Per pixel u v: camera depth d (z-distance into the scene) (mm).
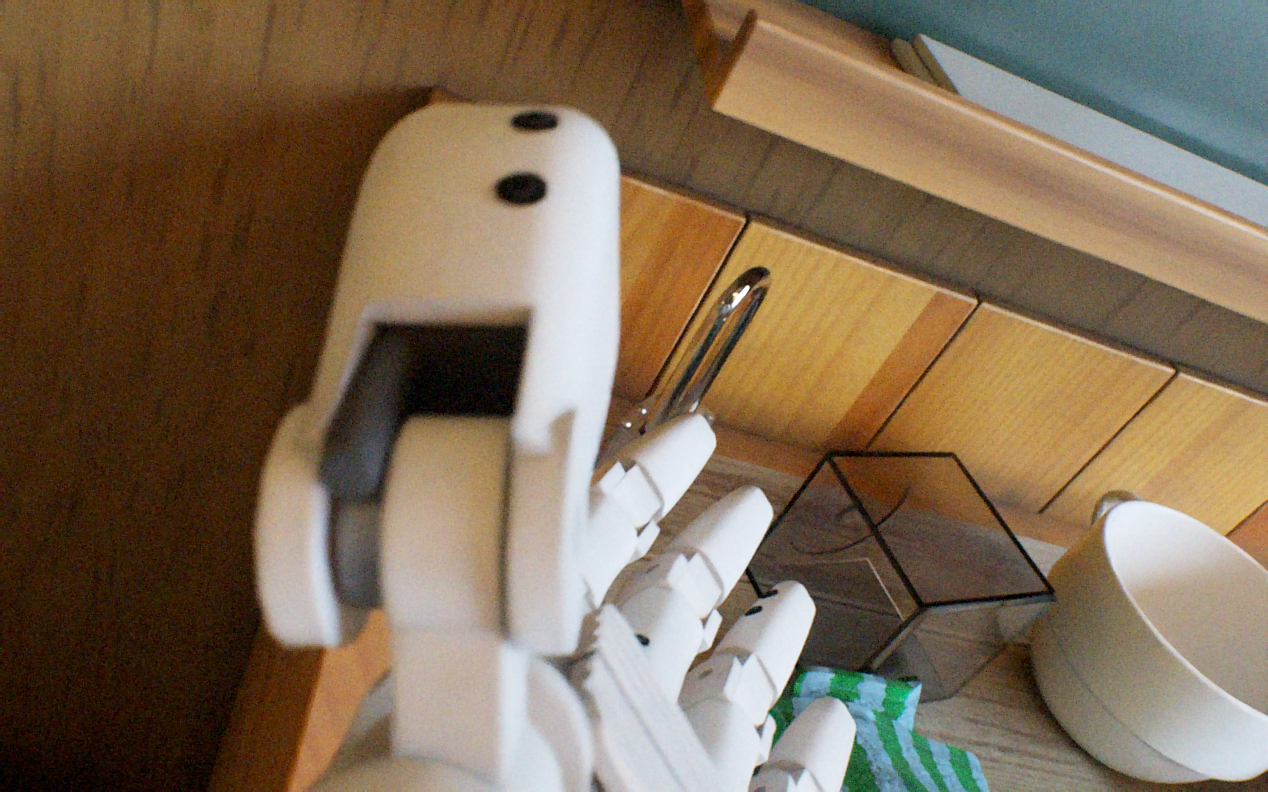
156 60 409
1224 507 618
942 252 497
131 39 403
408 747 61
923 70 373
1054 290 517
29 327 490
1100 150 374
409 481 58
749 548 200
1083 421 561
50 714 701
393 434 60
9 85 412
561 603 57
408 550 57
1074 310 527
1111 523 479
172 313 490
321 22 404
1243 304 371
